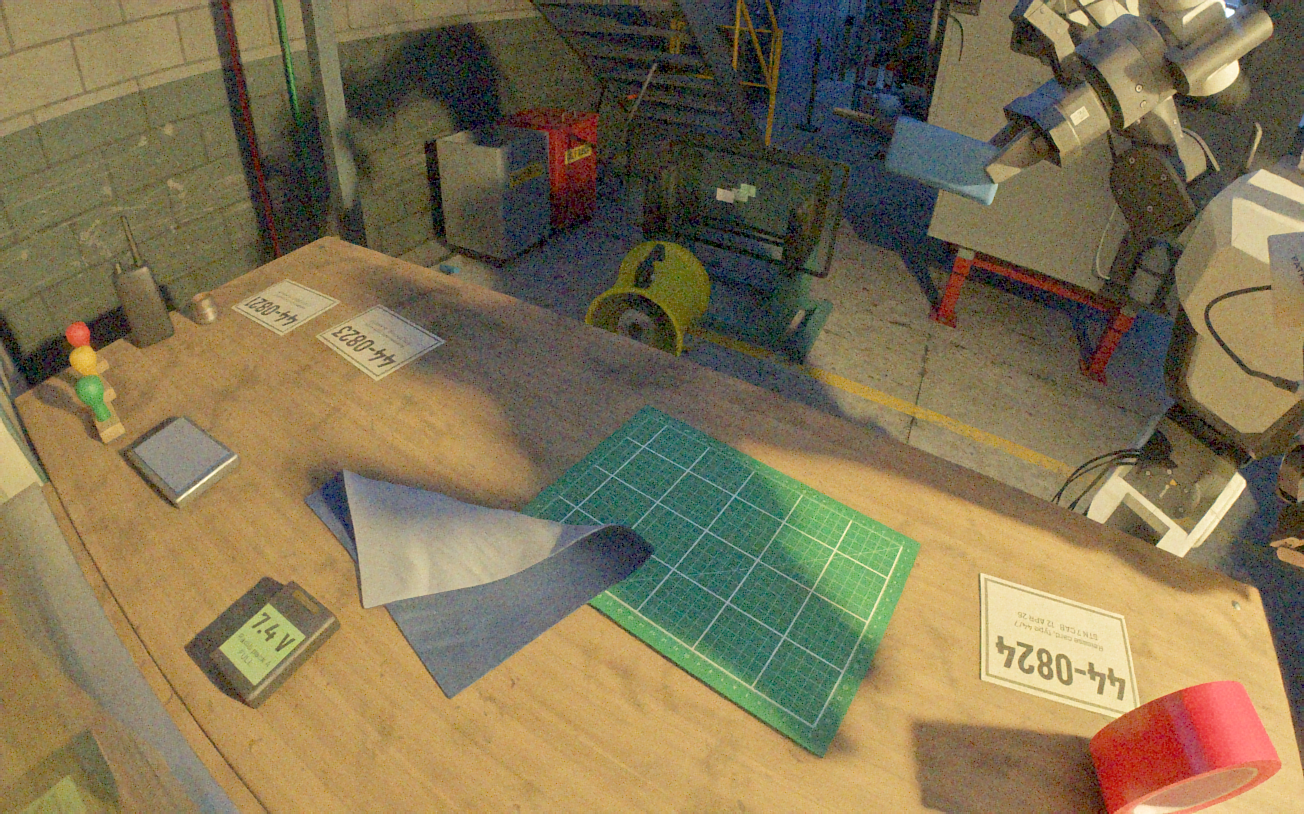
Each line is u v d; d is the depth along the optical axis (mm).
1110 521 669
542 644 399
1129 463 644
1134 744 228
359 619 414
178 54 1786
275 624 387
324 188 2574
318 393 639
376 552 460
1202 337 490
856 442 558
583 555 457
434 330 740
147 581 429
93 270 1818
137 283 682
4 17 1249
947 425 1931
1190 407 545
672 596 425
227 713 345
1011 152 435
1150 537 614
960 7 1759
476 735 345
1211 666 308
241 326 765
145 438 577
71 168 1625
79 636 369
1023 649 357
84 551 448
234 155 2143
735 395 623
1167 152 496
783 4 6308
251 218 2318
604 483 521
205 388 650
